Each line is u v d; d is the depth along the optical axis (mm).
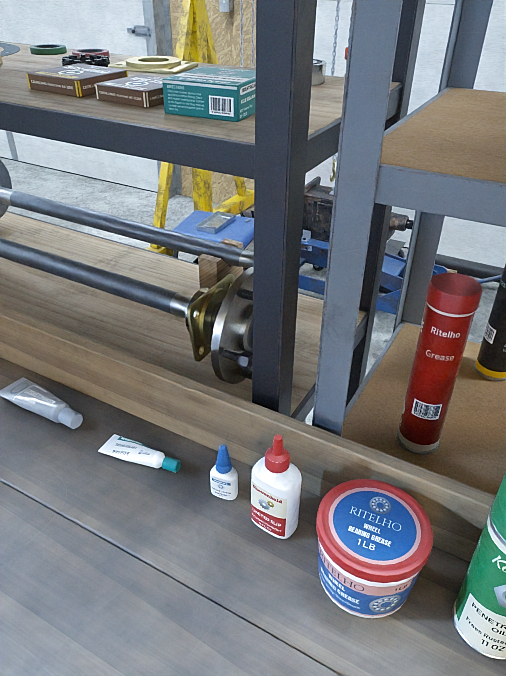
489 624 484
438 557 589
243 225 2554
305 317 980
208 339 785
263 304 610
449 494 551
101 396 784
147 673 493
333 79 799
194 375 842
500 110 639
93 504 643
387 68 429
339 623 530
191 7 2392
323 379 620
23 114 655
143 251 1196
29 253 936
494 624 480
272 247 566
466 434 741
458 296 578
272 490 568
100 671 495
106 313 987
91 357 748
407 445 713
